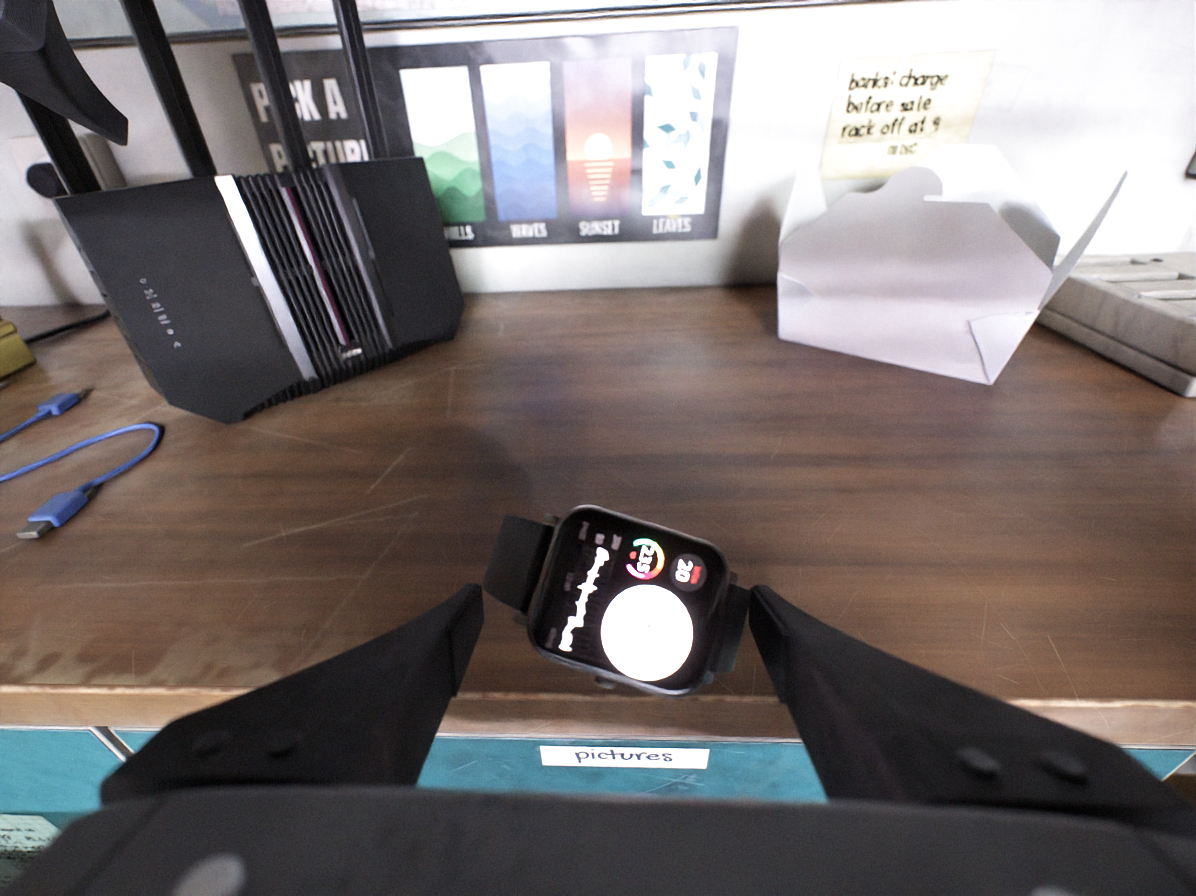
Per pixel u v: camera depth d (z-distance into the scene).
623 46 0.525
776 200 0.599
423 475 0.340
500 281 0.663
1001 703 0.087
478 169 0.590
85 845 0.060
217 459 0.366
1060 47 0.514
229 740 0.082
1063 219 0.599
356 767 0.079
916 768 0.074
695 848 0.055
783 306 0.483
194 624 0.247
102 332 0.602
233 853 0.056
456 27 0.535
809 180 0.482
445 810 0.060
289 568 0.275
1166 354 0.392
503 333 0.546
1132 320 0.417
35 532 0.298
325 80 0.550
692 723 0.216
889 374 0.432
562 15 0.520
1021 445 0.340
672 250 0.634
